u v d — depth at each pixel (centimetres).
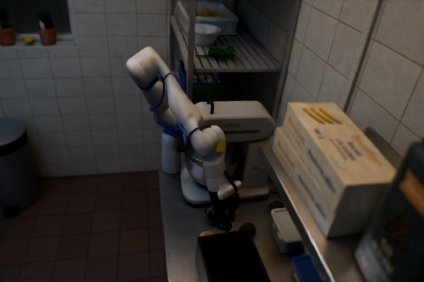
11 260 204.8
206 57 154.0
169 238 122.3
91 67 227.3
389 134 85.9
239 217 133.8
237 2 218.4
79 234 227.5
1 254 207.8
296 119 73.9
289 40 138.6
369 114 93.7
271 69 148.0
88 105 243.2
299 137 72.5
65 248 216.5
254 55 160.5
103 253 216.2
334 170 57.9
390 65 84.1
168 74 97.9
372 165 59.5
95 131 256.9
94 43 218.4
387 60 85.1
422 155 42.5
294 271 109.1
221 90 196.2
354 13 97.5
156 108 120.5
